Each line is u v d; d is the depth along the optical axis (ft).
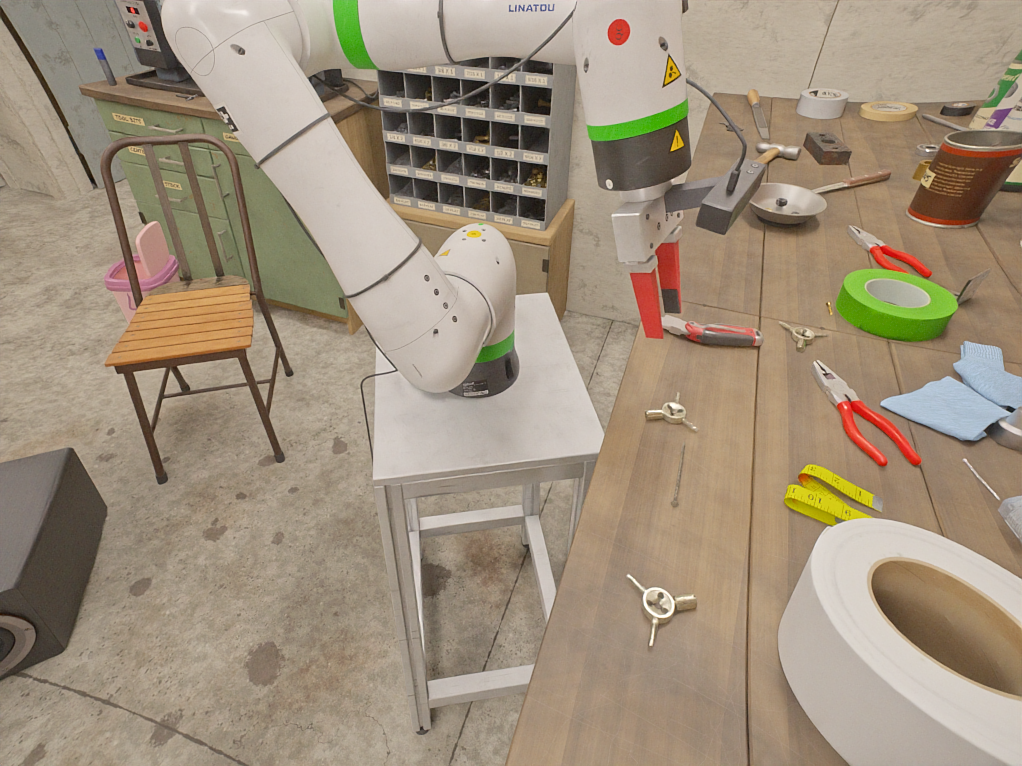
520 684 4.185
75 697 4.693
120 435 6.726
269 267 7.980
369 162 7.702
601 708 1.651
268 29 2.130
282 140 2.159
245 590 5.247
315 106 2.218
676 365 2.801
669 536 2.073
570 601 1.889
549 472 3.009
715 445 2.405
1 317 8.536
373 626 4.982
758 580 1.946
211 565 5.442
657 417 2.501
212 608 5.127
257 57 2.079
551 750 1.575
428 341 2.449
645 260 2.083
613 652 1.766
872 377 2.730
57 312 8.635
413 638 3.653
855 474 2.291
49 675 4.829
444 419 3.155
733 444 2.409
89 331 8.273
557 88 6.221
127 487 6.153
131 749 4.411
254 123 2.134
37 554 4.690
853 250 3.651
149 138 5.797
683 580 1.945
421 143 6.953
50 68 10.920
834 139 4.859
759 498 2.200
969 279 3.054
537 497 5.150
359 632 4.944
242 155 7.154
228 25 2.030
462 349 2.524
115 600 5.220
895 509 2.171
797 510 2.157
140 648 4.902
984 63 5.651
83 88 7.415
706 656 1.759
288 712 4.496
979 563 1.628
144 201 8.220
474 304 2.658
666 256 2.348
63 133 11.366
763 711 1.655
